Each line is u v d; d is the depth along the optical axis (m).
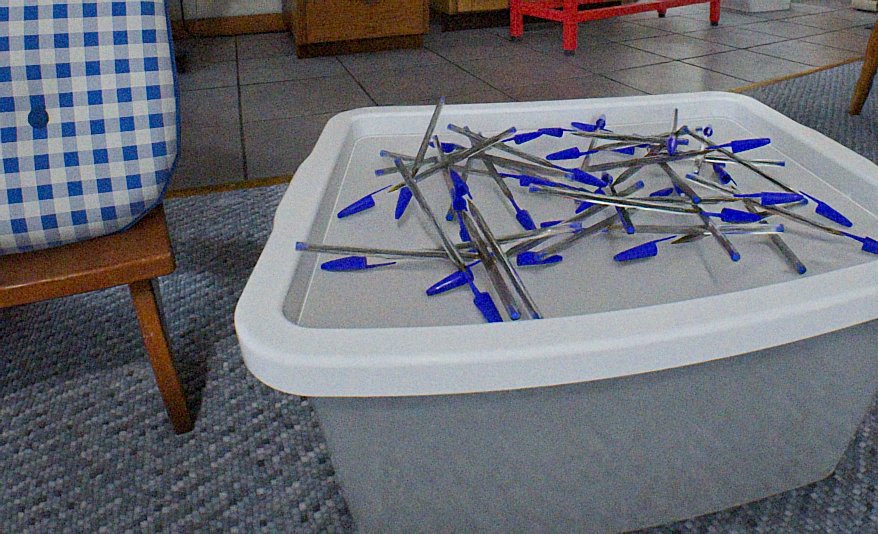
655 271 0.312
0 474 0.277
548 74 1.517
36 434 0.326
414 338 0.225
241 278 0.596
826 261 0.299
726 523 0.289
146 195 0.373
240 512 0.300
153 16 0.400
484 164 0.476
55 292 0.301
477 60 1.683
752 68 1.523
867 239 0.296
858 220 0.338
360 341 0.221
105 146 0.358
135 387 0.406
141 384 0.411
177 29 1.978
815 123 1.065
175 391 0.363
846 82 1.339
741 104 0.539
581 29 2.162
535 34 2.074
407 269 0.320
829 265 0.294
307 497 0.322
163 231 0.377
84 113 0.355
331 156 0.425
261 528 0.290
